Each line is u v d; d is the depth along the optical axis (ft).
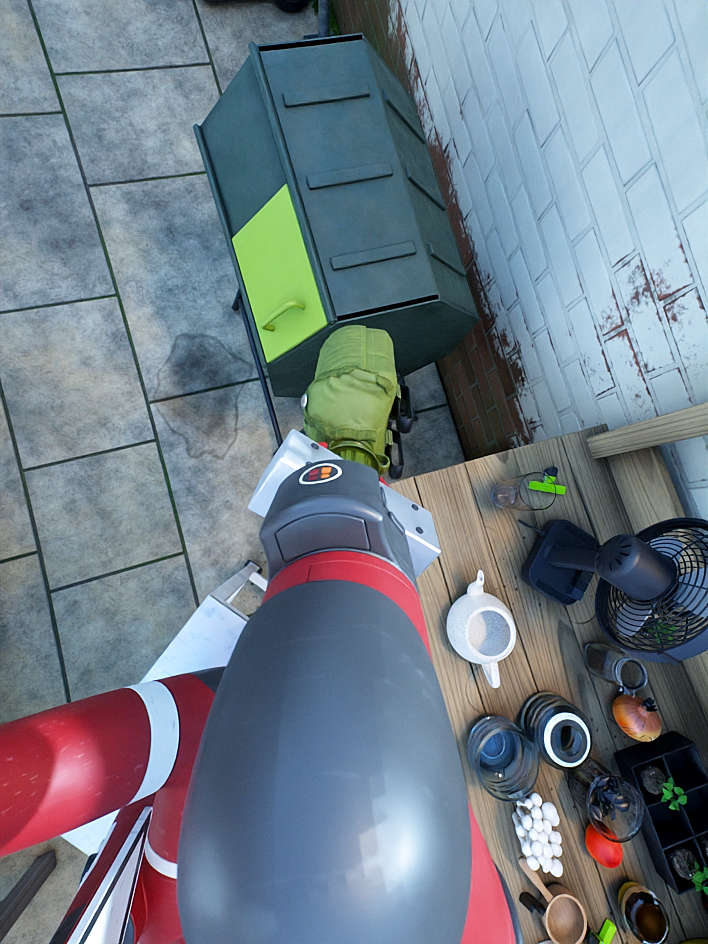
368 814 0.386
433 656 2.801
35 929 4.814
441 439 6.028
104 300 5.682
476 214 4.295
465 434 5.850
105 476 5.414
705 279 2.396
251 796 0.401
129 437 5.505
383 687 0.470
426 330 3.176
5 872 4.835
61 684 5.086
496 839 2.717
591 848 2.681
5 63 5.906
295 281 2.741
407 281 2.718
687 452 2.753
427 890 0.387
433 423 6.043
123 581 5.290
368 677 0.473
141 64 6.144
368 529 0.669
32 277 5.610
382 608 0.566
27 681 5.051
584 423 3.559
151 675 2.853
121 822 1.968
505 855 2.713
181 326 5.766
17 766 1.215
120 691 1.559
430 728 0.473
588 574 2.824
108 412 5.512
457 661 2.816
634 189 2.655
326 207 2.710
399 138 2.934
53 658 5.107
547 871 2.528
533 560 2.840
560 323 3.526
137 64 6.137
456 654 2.821
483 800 2.734
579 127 2.935
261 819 0.387
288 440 0.963
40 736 1.291
